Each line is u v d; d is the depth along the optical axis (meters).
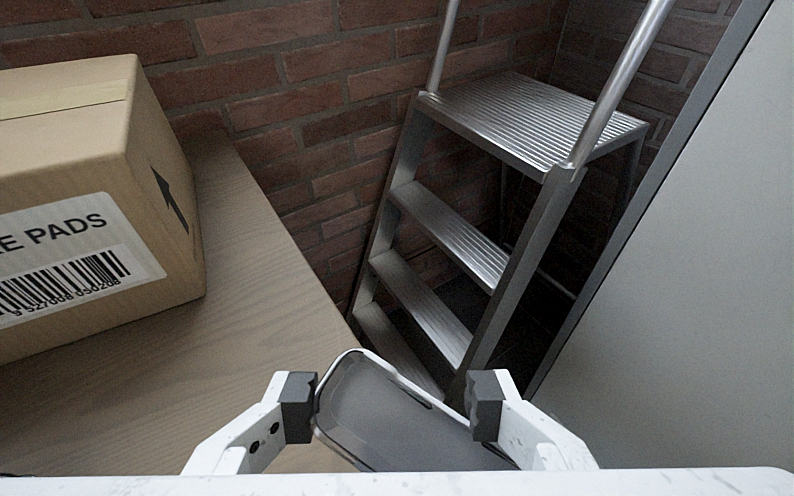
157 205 0.247
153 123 0.313
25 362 0.265
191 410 0.238
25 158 0.204
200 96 0.550
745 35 0.318
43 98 0.266
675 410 0.535
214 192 0.416
